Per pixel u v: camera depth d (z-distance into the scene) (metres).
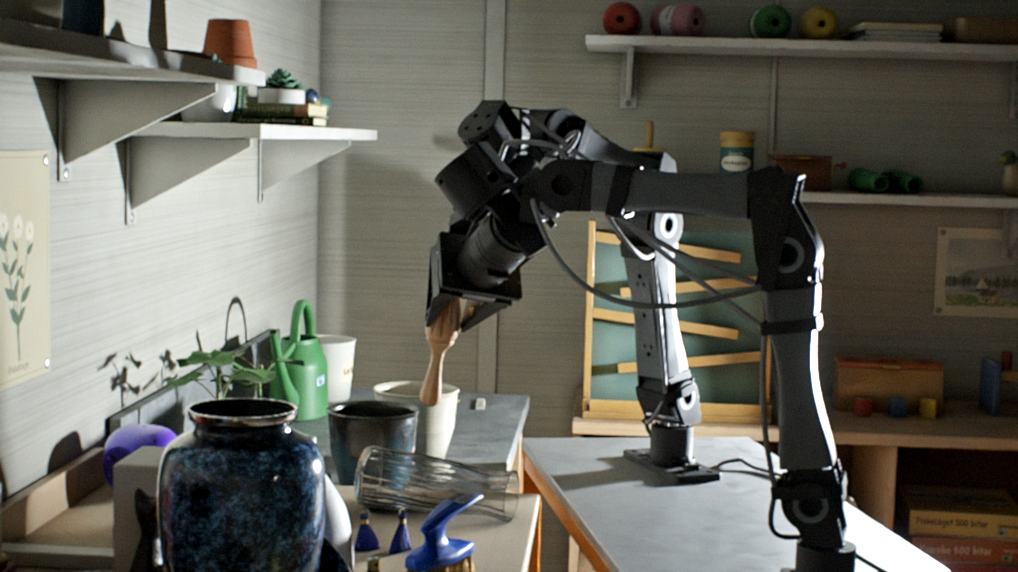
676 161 3.433
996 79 3.361
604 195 1.550
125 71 1.553
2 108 1.662
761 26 3.191
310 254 3.432
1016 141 3.372
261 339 2.878
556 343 3.497
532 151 1.892
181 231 2.385
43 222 1.792
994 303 3.411
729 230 3.440
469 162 1.598
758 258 1.500
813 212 3.422
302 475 1.276
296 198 3.257
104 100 1.837
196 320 2.490
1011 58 3.222
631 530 1.827
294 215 3.242
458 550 1.585
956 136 3.381
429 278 1.717
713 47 3.154
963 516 3.099
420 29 3.445
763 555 1.729
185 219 2.405
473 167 1.597
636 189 1.540
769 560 1.709
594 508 1.933
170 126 2.002
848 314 3.440
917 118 3.383
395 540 1.698
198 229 2.484
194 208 2.455
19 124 1.712
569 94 3.436
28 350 1.758
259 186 2.893
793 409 1.515
